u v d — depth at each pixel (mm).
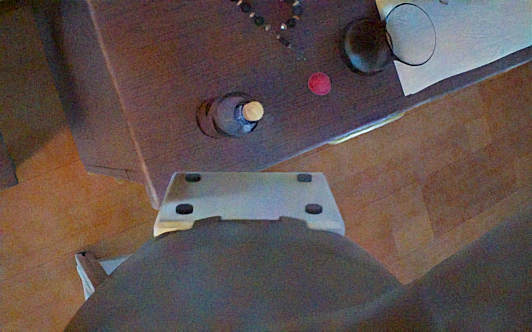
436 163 1716
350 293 101
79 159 1298
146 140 533
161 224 184
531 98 1897
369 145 1615
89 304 117
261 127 580
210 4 555
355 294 102
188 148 550
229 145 566
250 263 110
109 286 119
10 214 1233
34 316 1255
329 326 54
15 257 1238
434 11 665
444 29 671
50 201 1271
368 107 631
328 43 609
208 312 85
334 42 612
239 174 232
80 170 1299
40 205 1262
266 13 579
